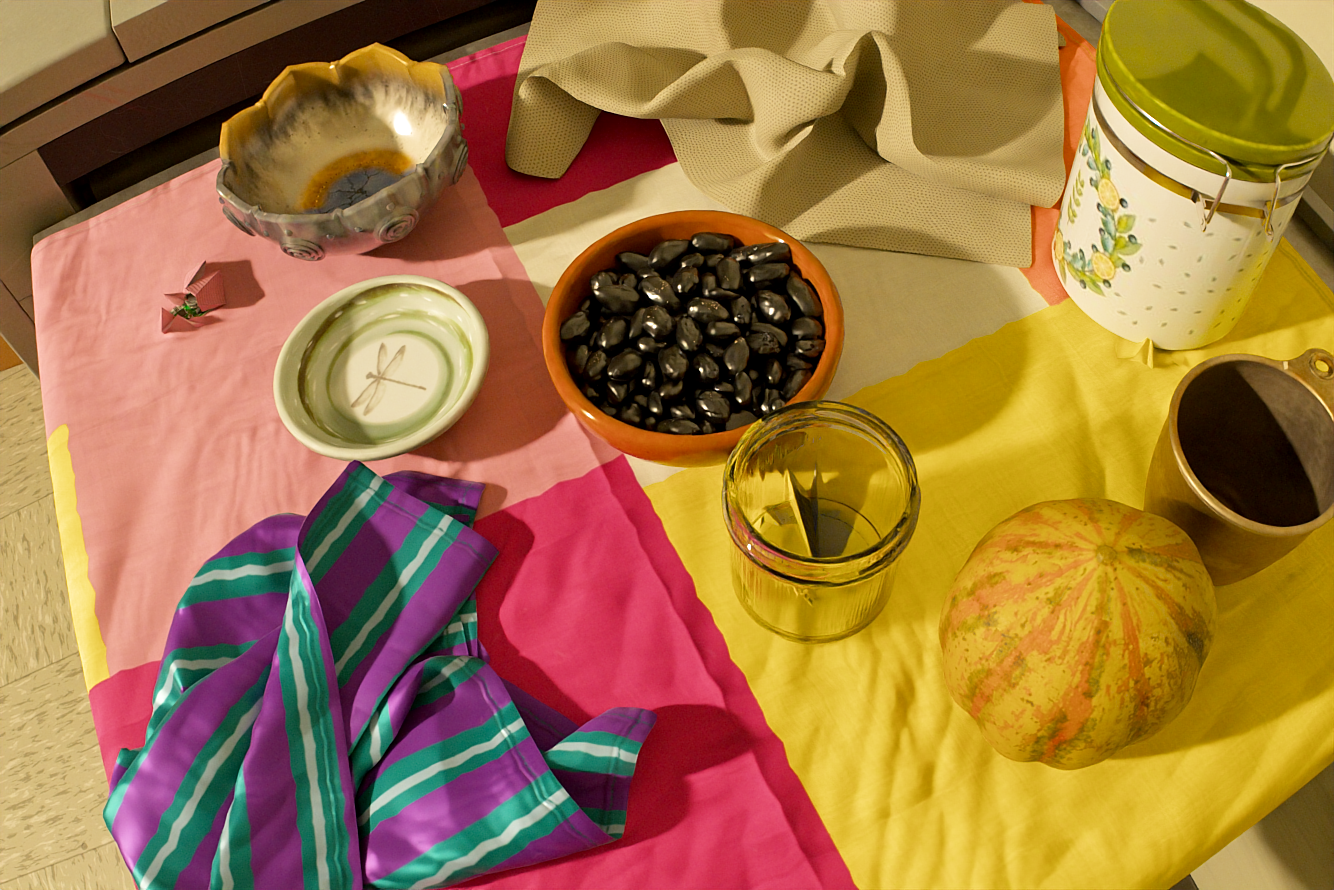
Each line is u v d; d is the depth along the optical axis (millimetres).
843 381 458
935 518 422
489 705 387
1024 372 453
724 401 408
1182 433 402
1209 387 381
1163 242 399
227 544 417
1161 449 367
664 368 413
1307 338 451
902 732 379
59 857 1299
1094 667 311
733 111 530
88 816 1330
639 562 422
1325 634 377
